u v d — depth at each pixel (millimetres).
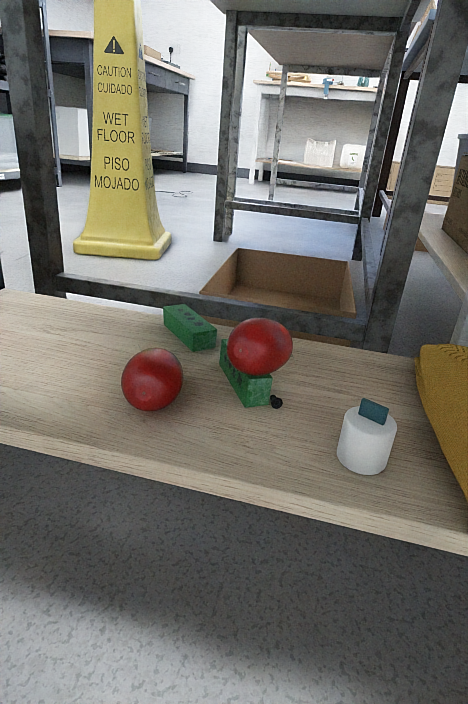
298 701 375
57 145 2937
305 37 1971
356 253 1797
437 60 534
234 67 1640
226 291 1246
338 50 2186
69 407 403
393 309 671
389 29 1479
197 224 2227
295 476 345
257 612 442
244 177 4753
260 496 336
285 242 2013
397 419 429
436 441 401
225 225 2039
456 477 328
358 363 531
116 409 406
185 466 345
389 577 490
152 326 580
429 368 472
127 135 1455
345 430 351
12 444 377
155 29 4375
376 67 2564
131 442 365
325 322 714
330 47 2133
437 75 540
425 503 330
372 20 1480
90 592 447
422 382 475
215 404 426
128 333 555
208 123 4618
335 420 418
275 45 2202
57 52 2802
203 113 4589
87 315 595
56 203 767
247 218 2504
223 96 1674
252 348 381
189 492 580
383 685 391
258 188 3962
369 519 320
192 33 4314
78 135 3077
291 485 335
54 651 395
